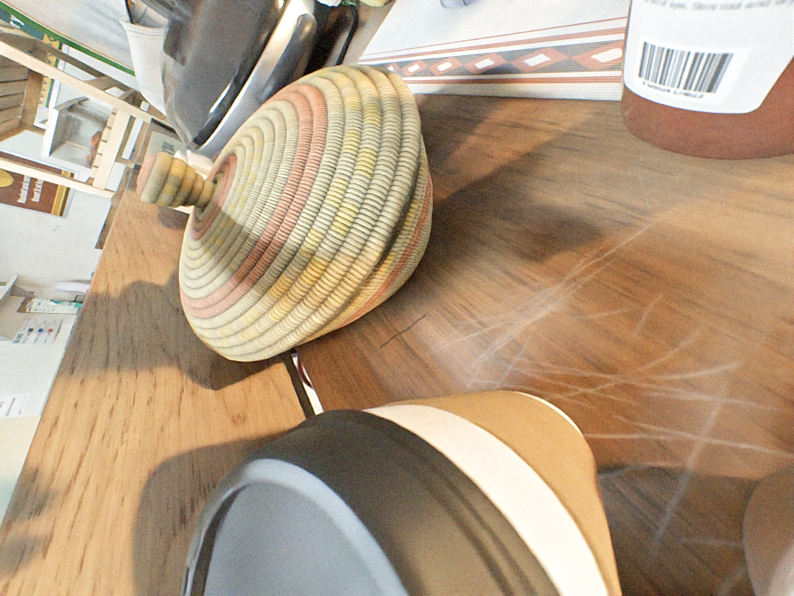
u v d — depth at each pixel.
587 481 0.058
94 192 0.990
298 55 0.290
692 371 0.086
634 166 0.110
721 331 0.084
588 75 0.130
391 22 0.270
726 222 0.090
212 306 0.124
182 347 0.212
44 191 1.942
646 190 0.105
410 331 0.161
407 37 0.245
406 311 0.167
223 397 0.194
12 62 0.897
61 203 2.035
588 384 0.102
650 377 0.092
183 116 0.379
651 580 0.081
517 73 0.157
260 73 0.319
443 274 0.156
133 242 0.290
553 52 0.146
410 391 0.150
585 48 0.135
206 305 0.127
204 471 0.151
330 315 0.101
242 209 0.111
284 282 0.097
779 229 0.082
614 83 0.122
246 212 0.108
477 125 0.168
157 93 0.637
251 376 0.222
